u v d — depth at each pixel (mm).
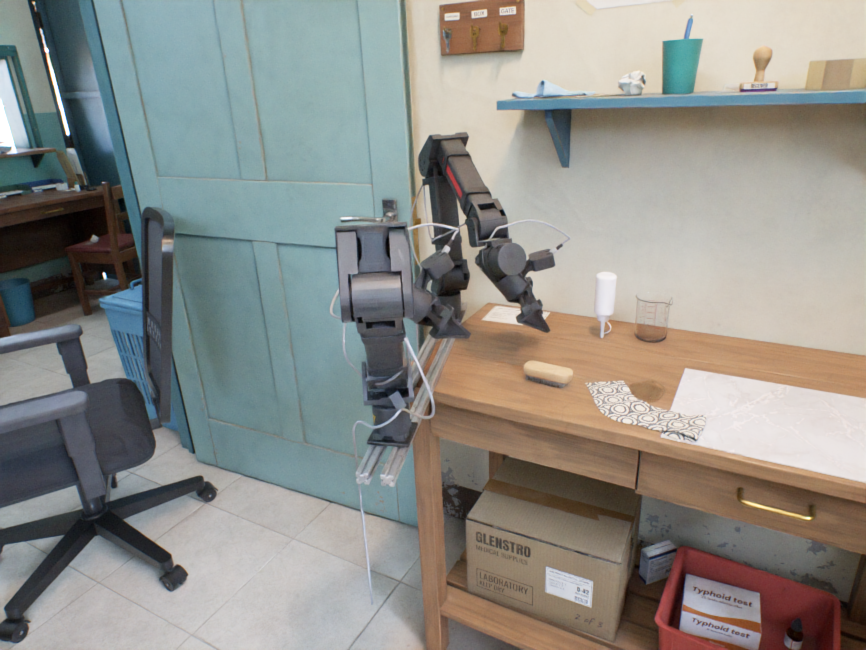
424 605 1471
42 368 3245
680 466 1022
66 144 4384
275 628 1614
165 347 1617
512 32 1355
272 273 1828
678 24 1210
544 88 1241
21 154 3967
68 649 1581
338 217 1648
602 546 1308
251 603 1696
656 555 1471
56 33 4112
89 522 1837
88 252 3780
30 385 3052
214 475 2268
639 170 1341
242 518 2038
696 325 1398
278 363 1955
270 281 1843
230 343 2035
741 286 1322
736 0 1151
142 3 1695
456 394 1163
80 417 1489
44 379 3110
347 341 1803
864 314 1227
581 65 1325
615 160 1359
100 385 1916
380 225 723
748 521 1001
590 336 1390
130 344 2488
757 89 1091
